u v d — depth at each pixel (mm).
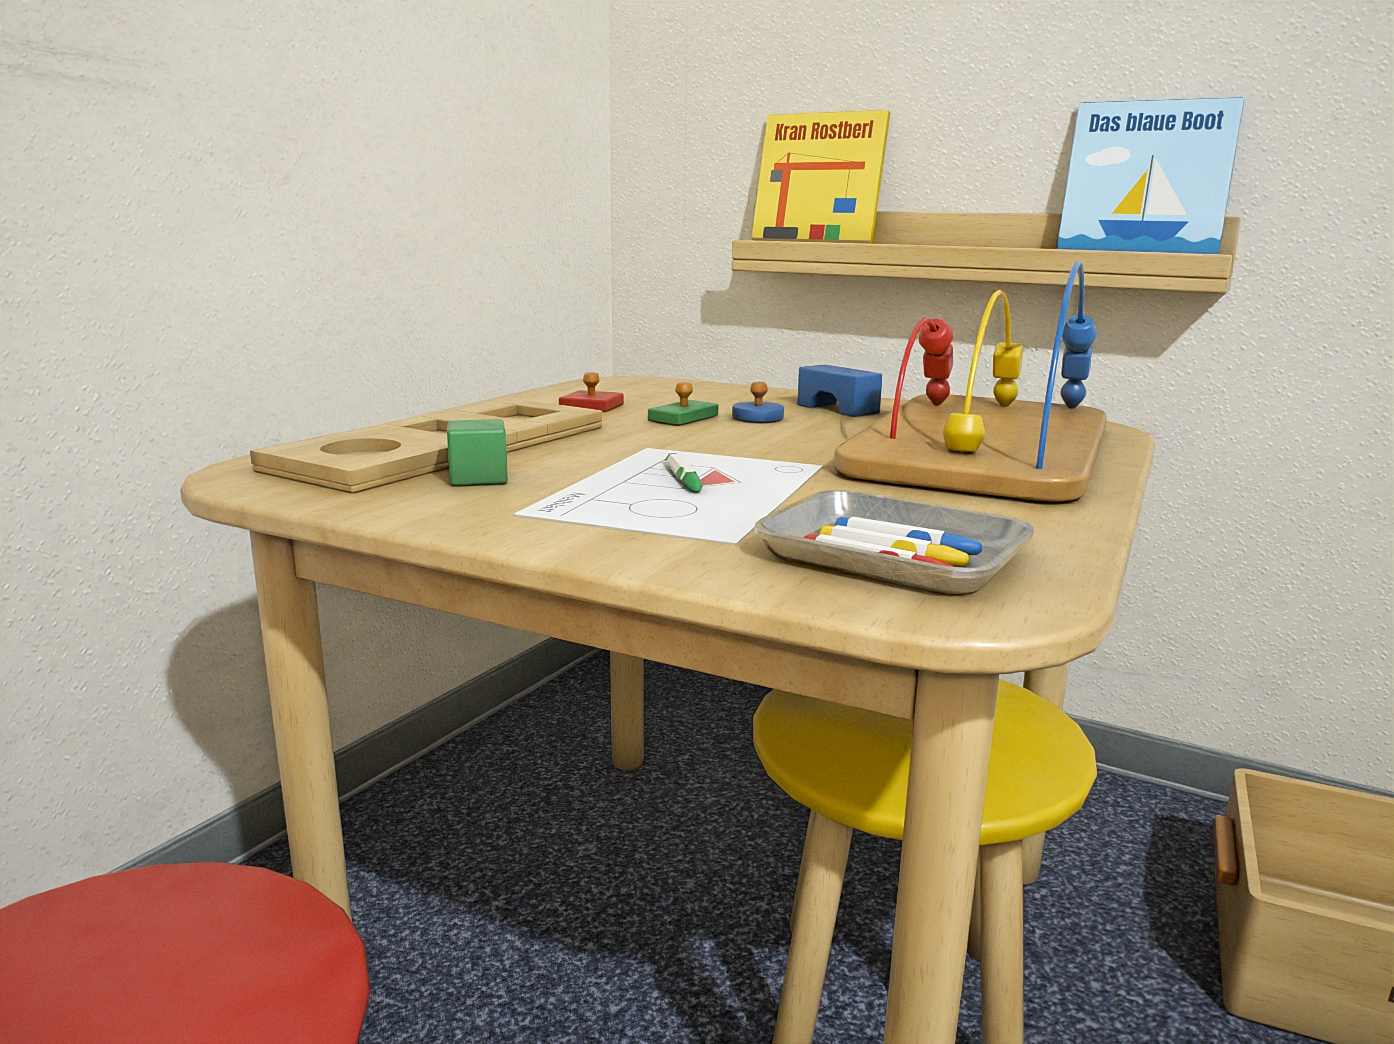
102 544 895
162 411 925
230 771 1054
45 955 535
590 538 575
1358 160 1001
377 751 1224
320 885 791
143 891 589
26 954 535
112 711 928
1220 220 1045
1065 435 791
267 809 1091
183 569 969
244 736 1063
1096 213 1106
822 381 983
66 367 843
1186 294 1113
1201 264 1033
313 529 603
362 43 1049
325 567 699
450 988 898
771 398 1055
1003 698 857
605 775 1255
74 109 814
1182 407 1144
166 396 926
